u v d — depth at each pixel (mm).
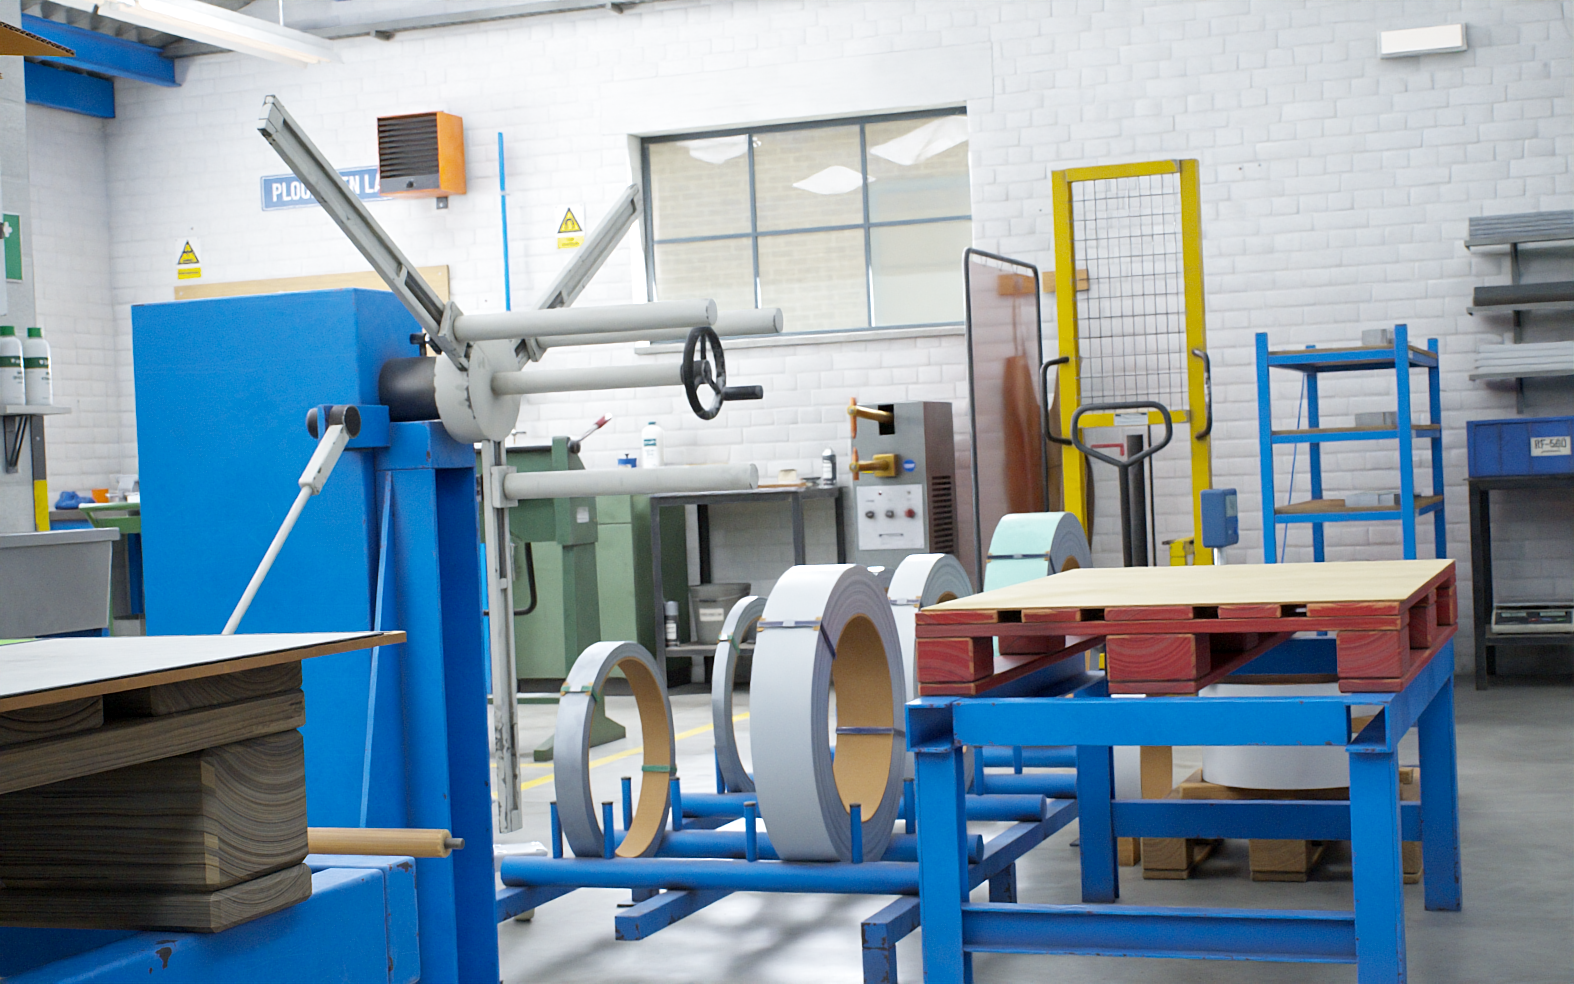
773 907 5088
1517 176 9277
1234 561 9705
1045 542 5994
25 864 1289
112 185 11524
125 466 11548
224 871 1257
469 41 10834
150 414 3521
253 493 3463
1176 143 9734
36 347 6046
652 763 4927
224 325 3472
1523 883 4988
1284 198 9593
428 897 3418
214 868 1252
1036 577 5929
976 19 10012
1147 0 9756
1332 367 9068
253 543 3466
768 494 9775
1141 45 9774
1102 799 4968
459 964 3551
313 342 3421
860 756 4745
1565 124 9210
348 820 3425
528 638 10152
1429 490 9428
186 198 11384
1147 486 9819
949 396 10100
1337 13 9496
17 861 1290
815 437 10316
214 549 3489
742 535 10446
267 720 1303
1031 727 3822
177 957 1237
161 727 1209
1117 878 5016
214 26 9635
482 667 3522
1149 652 3821
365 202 11045
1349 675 3714
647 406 10585
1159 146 9759
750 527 10434
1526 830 5653
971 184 10038
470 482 3520
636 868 4518
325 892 1377
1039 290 9832
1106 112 9832
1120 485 8105
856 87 10201
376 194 11019
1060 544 6082
